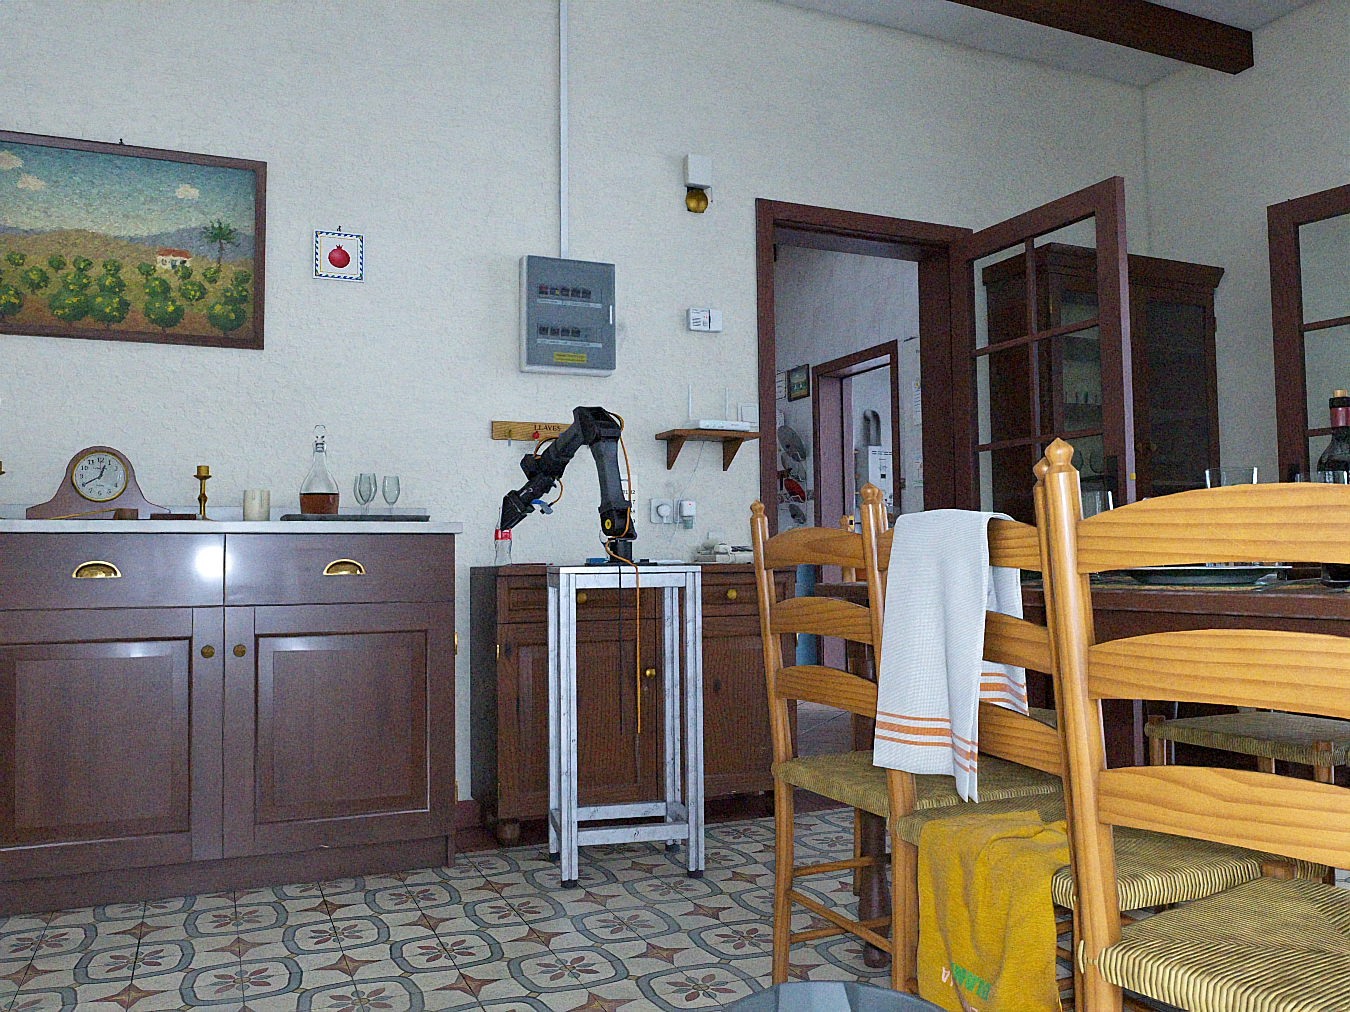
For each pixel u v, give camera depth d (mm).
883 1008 1349
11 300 2873
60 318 2919
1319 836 820
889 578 1467
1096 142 4501
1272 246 3838
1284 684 835
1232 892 1149
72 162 2947
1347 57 3770
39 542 2480
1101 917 1004
